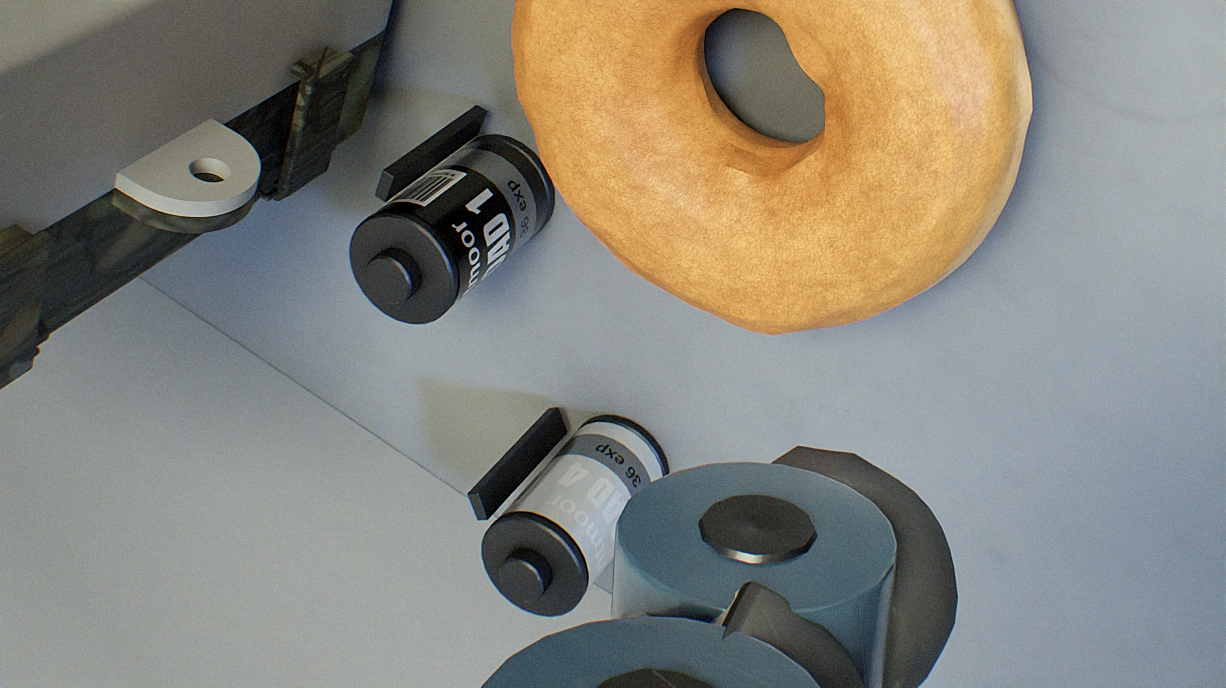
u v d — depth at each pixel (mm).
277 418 457
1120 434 352
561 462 386
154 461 431
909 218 310
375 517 444
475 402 419
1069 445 358
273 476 441
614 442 393
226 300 439
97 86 285
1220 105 318
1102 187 333
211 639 398
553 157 338
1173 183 327
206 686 388
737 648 115
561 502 373
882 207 310
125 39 286
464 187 363
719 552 127
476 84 382
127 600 397
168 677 386
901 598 133
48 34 269
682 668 112
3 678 371
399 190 356
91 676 379
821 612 122
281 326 435
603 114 328
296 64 343
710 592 122
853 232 315
